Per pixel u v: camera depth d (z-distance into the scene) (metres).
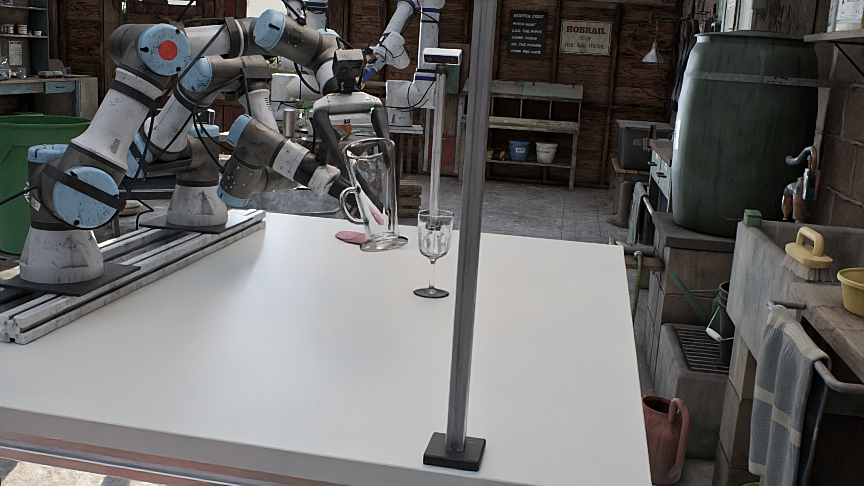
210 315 1.364
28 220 4.956
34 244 1.325
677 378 2.859
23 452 1.005
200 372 1.126
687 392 2.851
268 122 1.647
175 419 0.981
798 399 1.327
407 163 9.302
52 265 1.318
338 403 1.054
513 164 9.285
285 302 1.457
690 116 3.409
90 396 1.028
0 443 1.017
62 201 1.195
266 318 1.366
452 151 9.245
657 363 3.414
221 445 0.940
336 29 9.206
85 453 0.999
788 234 2.413
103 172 1.223
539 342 1.328
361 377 1.143
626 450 0.970
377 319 1.395
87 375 1.092
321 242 1.924
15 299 1.330
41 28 9.146
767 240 2.148
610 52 8.885
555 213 7.457
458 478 0.893
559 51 8.963
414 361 1.214
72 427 0.973
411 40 9.193
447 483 0.897
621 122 7.890
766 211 3.329
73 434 0.974
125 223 6.051
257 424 0.982
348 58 1.300
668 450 2.674
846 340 1.367
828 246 2.402
